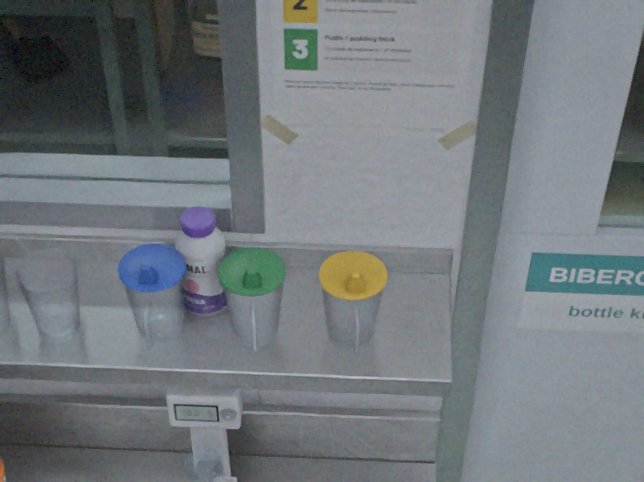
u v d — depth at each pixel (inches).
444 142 55.61
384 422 69.72
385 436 70.71
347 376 57.28
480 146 55.26
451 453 72.83
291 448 72.15
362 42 51.78
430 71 52.67
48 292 60.82
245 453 72.85
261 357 58.04
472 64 52.33
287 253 60.90
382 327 59.13
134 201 59.55
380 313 59.70
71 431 72.23
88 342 58.75
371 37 51.56
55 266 61.94
